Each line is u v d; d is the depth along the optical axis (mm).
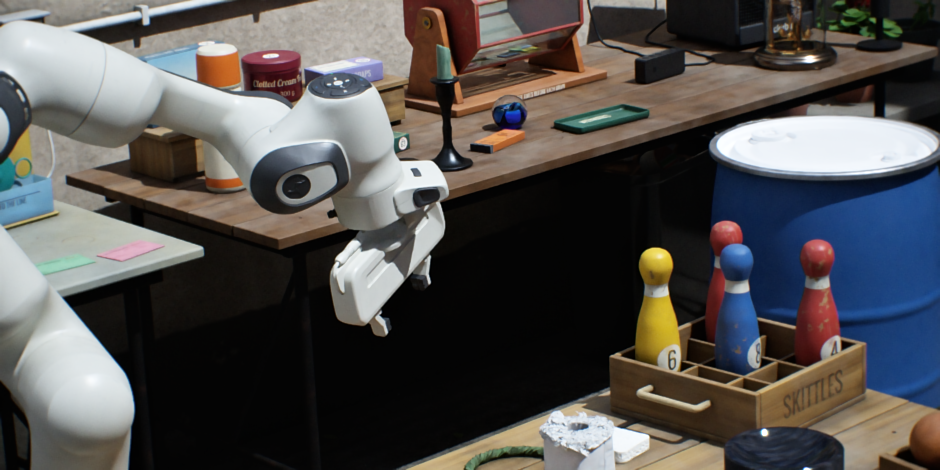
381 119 2603
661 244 5432
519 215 5663
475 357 5656
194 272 5028
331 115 2574
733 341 3221
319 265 5263
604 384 5445
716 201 4582
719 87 5112
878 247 4410
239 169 2614
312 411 4400
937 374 4589
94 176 4645
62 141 4736
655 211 5389
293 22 5078
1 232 2441
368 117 2587
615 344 5537
